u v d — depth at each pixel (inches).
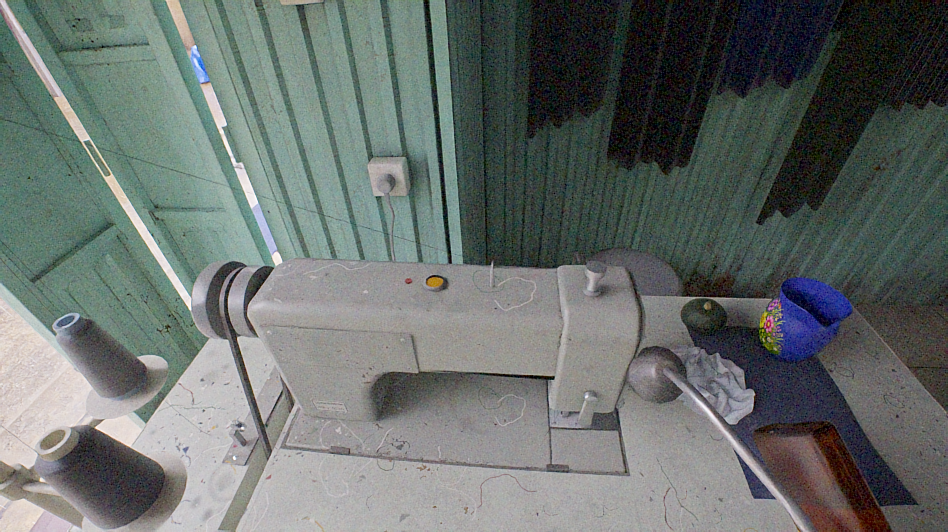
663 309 29.02
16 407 59.19
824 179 49.86
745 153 53.30
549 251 67.65
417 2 25.48
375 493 19.88
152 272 39.03
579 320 16.03
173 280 82.88
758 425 21.55
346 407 21.68
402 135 31.66
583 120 53.38
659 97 46.08
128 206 110.68
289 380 20.62
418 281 18.18
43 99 28.64
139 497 12.61
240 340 28.42
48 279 29.61
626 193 59.06
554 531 18.16
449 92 28.98
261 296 17.78
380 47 27.44
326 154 33.07
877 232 58.94
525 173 58.97
